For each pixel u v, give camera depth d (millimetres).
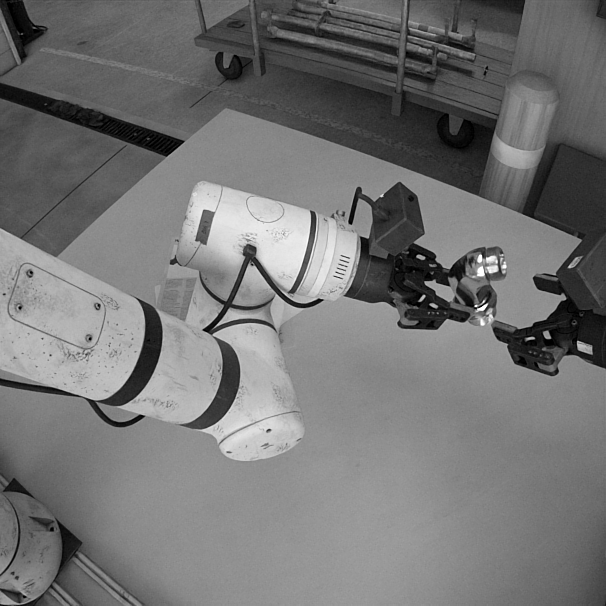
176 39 3484
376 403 924
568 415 883
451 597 714
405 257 650
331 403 929
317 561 763
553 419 881
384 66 2521
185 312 1061
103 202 2444
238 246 542
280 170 1316
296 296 1074
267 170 1318
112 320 389
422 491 823
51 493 837
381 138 2626
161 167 1352
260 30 2843
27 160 2719
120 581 746
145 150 2674
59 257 1177
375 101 2840
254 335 593
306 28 2829
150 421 920
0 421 923
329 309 1052
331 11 2841
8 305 317
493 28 3430
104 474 860
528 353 510
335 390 944
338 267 570
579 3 1247
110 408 938
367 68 2512
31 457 878
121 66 3296
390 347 992
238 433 526
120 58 3377
